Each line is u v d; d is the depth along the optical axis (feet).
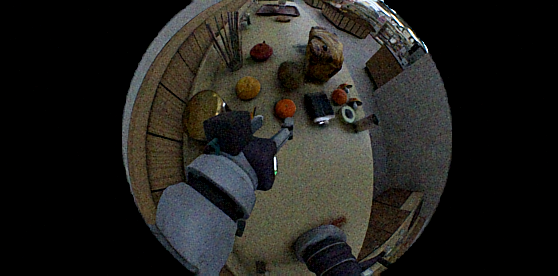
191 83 0.623
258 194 0.841
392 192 3.444
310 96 0.966
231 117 0.177
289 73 0.837
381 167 4.494
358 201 0.945
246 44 1.100
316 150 0.973
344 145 1.023
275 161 0.255
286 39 1.204
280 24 1.302
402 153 3.594
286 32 1.250
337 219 0.880
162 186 0.272
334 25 6.762
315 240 0.674
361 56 6.085
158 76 0.208
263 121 0.952
